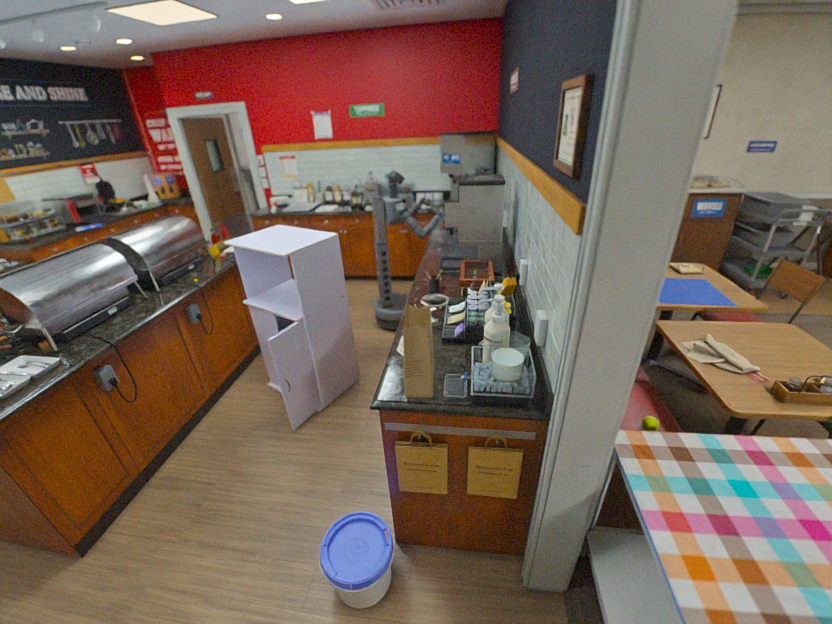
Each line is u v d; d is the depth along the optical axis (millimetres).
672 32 634
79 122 4603
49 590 1609
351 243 4421
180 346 2376
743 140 3865
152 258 2332
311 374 2484
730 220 3775
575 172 983
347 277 4740
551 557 1431
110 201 4771
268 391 2839
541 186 1422
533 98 1754
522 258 1982
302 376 2410
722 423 2328
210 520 1910
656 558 968
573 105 1009
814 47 3398
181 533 1850
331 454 2274
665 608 1283
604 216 801
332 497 2009
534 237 1628
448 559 1695
